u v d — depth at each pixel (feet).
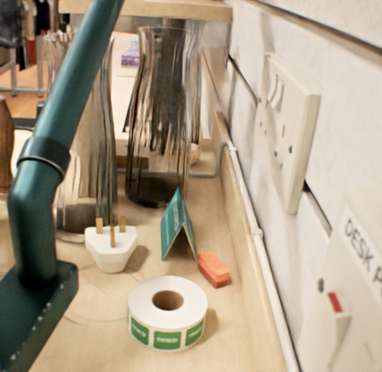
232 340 1.147
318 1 0.893
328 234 0.815
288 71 1.054
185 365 1.059
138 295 1.154
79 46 0.970
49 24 11.082
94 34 1.000
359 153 0.679
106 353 1.070
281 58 1.204
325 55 0.849
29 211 0.759
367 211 0.443
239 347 1.125
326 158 0.827
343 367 0.456
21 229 0.775
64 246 1.462
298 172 0.951
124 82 5.049
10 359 0.671
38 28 10.252
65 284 0.862
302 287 0.918
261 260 1.168
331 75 0.814
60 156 0.819
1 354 0.676
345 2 0.743
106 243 1.343
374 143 0.627
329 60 0.826
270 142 1.171
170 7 2.212
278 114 1.098
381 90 0.608
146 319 1.076
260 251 1.201
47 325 0.797
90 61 0.962
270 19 1.357
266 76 1.255
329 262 0.530
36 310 0.779
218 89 2.745
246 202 1.446
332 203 0.784
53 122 0.847
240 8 1.993
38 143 0.807
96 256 1.321
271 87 1.187
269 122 1.193
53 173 0.806
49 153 0.803
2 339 0.706
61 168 0.818
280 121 1.076
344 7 0.749
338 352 0.475
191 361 1.072
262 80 1.308
